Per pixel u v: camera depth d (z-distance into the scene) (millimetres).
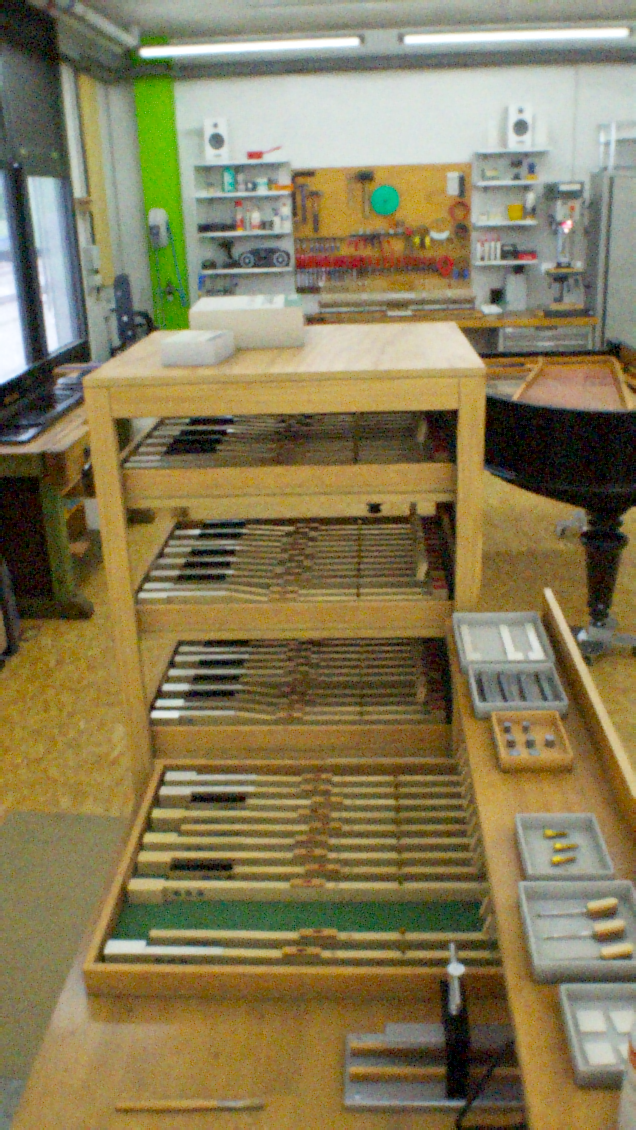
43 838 2979
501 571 4951
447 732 1728
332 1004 1220
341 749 1751
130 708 1707
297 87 7544
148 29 6967
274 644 2094
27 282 5886
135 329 7178
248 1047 1161
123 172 7832
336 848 1473
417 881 1405
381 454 1669
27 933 2584
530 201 7580
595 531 3856
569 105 7495
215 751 1764
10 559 4532
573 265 7517
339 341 1774
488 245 7679
